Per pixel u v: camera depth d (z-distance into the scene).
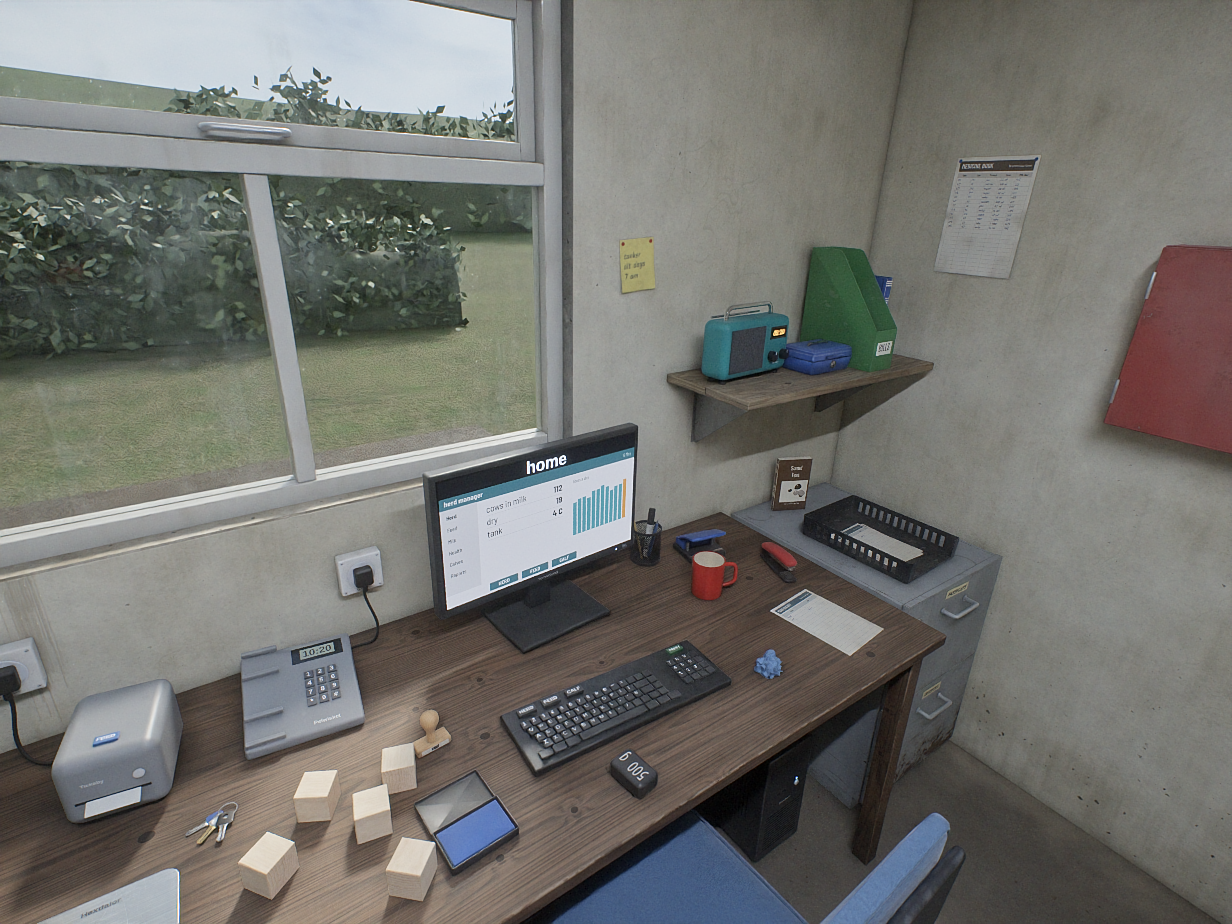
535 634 1.437
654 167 1.512
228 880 0.936
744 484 2.087
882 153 1.958
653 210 1.549
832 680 1.351
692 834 1.330
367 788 1.079
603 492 1.511
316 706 1.199
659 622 1.514
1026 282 1.731
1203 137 1.412
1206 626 1.572
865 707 1.803
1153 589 1.641
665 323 1.682
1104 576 1.721
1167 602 1.624
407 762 1.067
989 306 1.816
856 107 1.832
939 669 1.883
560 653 1.402
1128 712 1.742
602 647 1.425
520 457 1.329
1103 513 1.694
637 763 1.100
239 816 1.028
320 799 1.006
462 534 1.294
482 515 1.311
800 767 1.729
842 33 1.715
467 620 1.500
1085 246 1.613
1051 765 1.934
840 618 1.550
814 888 1.711
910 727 1.896
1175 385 1.439
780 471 2.064
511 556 1.393
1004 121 1.702
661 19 1.405
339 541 1.360
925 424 2.034
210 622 1.264
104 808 0.983
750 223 1.741
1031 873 1.775
